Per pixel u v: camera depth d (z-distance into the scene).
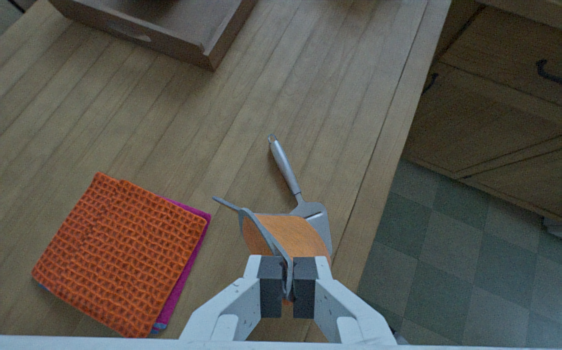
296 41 0.374
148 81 0.347
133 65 0.354
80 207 0.284
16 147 0.313
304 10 0.392
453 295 1.113
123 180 0.280
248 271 0.081
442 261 1.155
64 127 0.323
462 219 1.215
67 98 0.335
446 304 1.102
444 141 0.942
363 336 0.054
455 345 1.056
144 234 0.268
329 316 0.071
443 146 0.974
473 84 0.655
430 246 1.173
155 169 0.310
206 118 0.332
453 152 0.982
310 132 0.331
